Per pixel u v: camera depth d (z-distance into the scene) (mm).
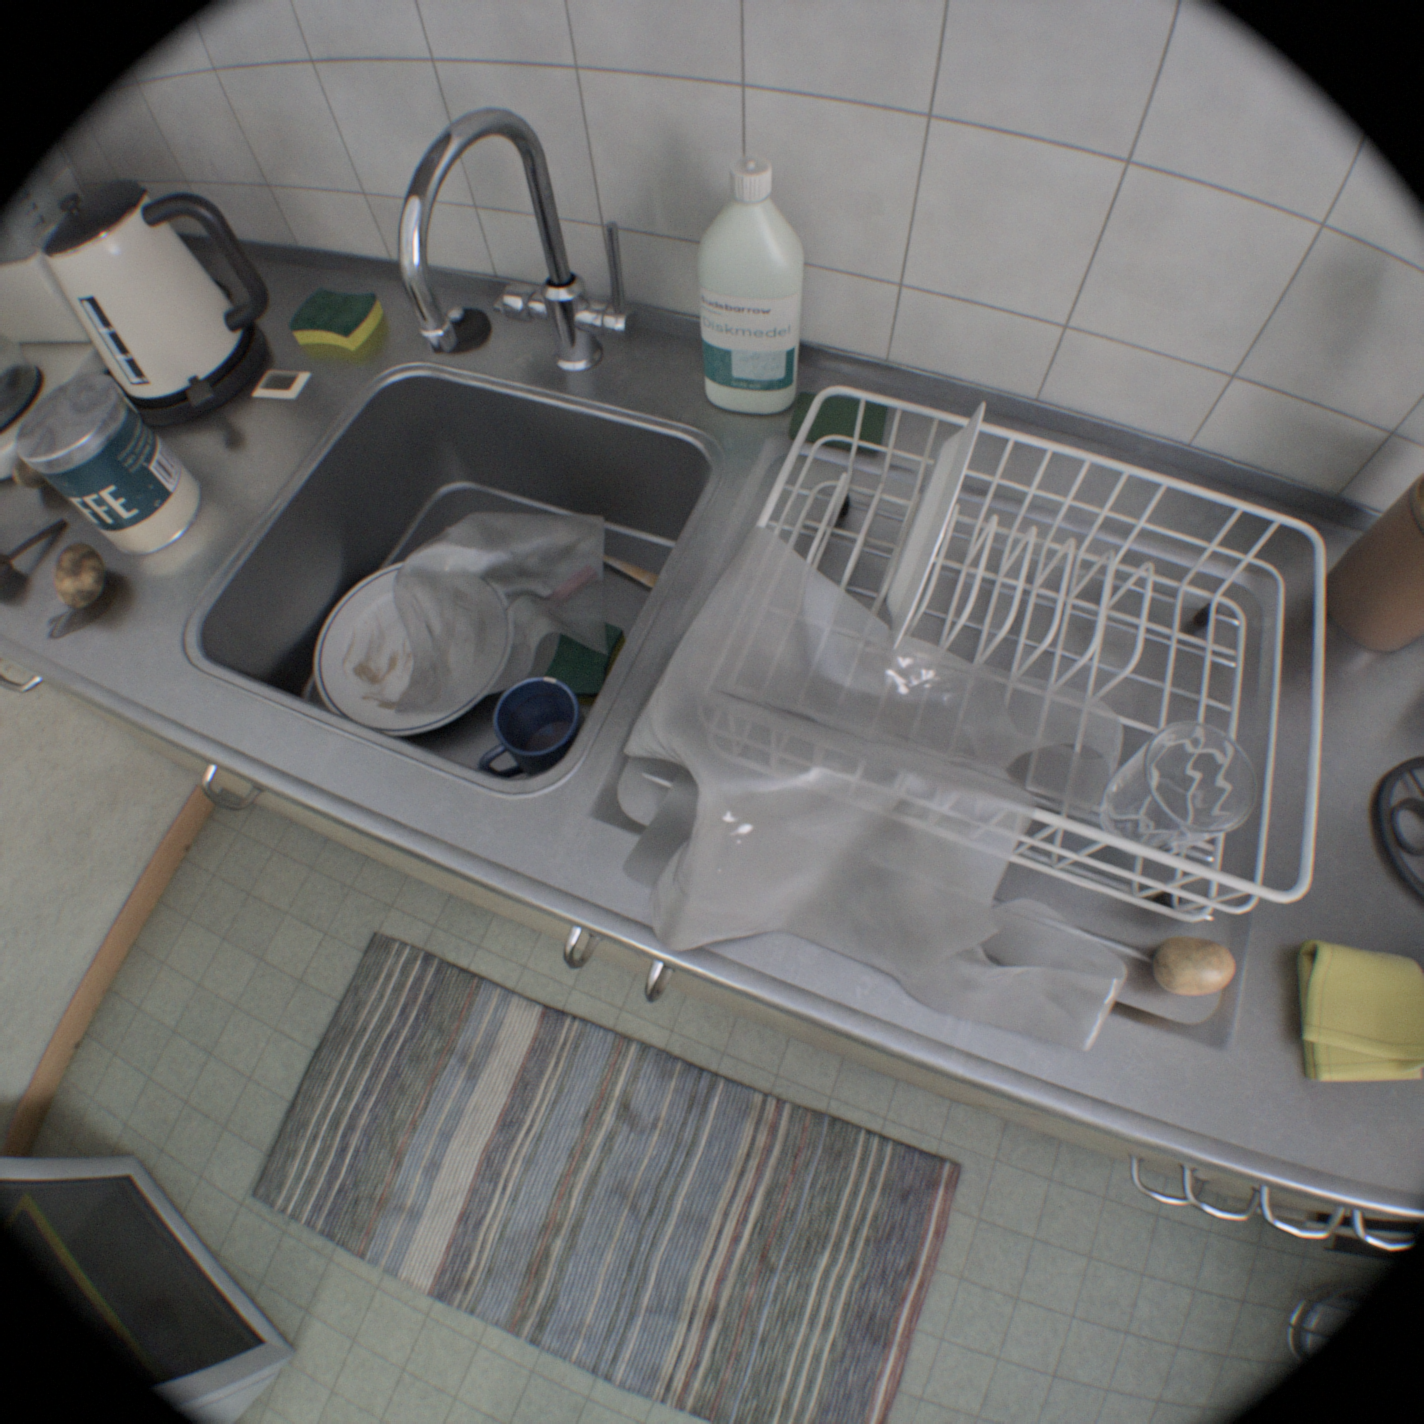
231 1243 1201
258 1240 1205
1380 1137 449
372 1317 1153
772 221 575
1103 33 423
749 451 724
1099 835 432
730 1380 1098
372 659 827
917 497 574
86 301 655
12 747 1088
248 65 652
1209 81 419
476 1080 1313
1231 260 519
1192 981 472
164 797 1429
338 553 813
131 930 1420
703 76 553
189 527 720
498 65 595
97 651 662
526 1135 1272
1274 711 512
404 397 817
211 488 740
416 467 885
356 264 865
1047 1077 485
